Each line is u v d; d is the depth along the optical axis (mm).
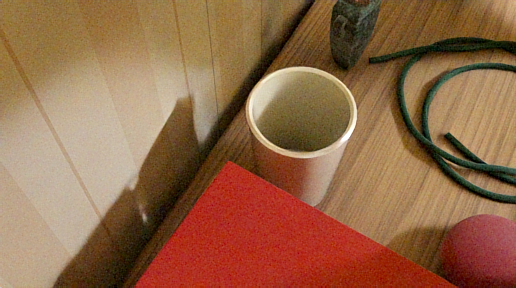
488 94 485
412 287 313
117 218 392
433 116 473
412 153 455
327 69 499
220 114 487
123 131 348
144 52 330
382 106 479
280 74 383
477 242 382
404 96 484
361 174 446
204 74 421
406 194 437
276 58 508
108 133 333
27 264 313
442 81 486
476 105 479
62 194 315
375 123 470
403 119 472
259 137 357
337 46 468
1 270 292
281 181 387
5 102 243
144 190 413
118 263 426
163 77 365
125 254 431
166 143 413
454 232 394
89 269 386
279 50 559
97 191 350
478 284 371
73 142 304
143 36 322
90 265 385
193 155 471
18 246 297
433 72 497
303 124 429
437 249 414
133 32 311
